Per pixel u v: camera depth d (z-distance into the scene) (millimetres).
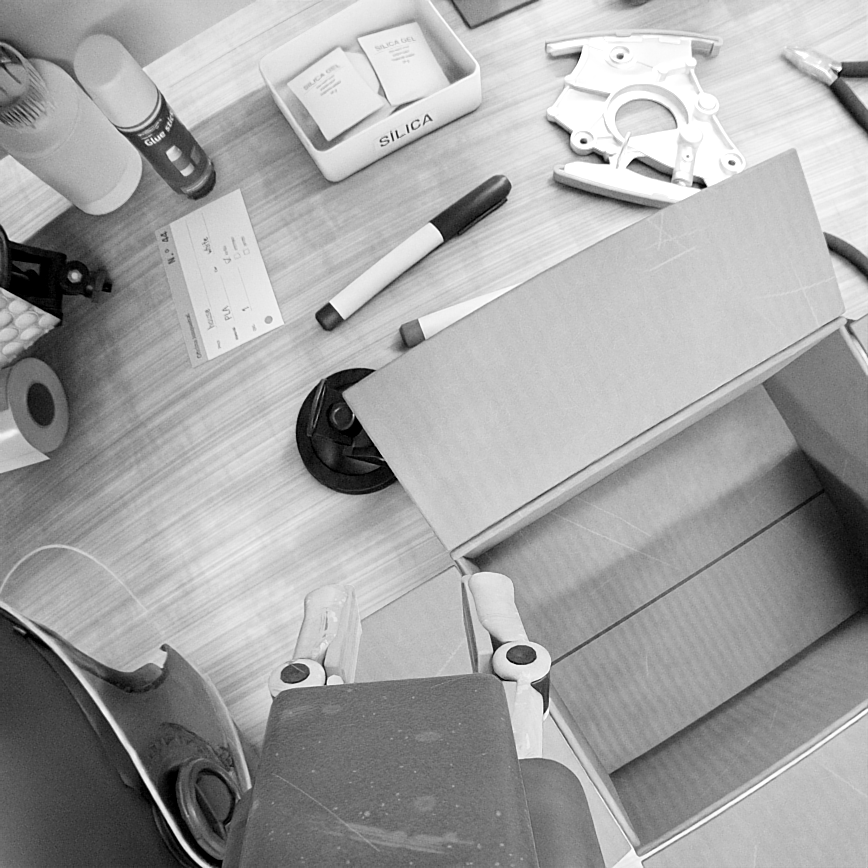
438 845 65
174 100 353
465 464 243
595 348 233
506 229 354
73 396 366
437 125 345
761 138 346
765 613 360
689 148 334
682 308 232
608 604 362
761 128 345
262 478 367
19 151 290
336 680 90
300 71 340
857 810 244
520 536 361
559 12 344
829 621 359
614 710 365
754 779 263
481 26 345
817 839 245
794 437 353
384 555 367
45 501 371
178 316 361
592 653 364
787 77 342
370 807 70
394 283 358
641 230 215
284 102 348
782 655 361
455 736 79
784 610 360
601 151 343
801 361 299
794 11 339
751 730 307
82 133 295
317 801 70
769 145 346
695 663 363
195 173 330
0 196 359
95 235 360
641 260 220
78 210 359
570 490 274
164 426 366
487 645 150
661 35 332
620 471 357
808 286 238
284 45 316
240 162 355
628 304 227
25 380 322
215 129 354
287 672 141
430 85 334
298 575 369
